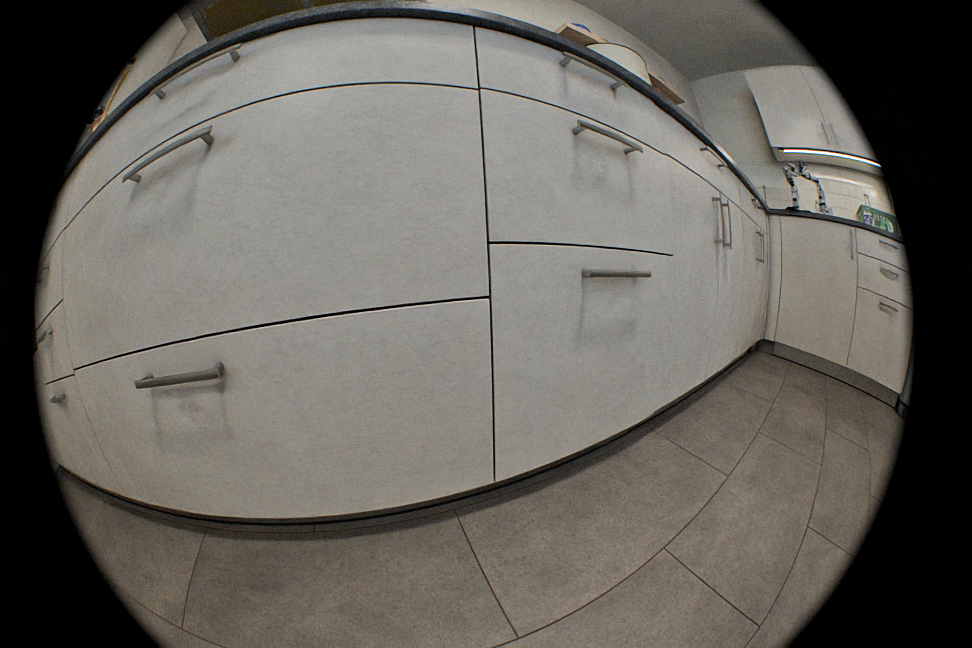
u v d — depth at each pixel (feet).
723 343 2.311
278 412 0.941
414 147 0.891
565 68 0.973
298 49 0.541
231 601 0.539
